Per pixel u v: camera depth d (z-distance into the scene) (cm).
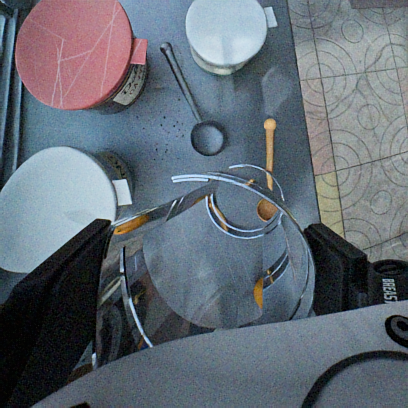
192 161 32.2
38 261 17.5
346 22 141.9
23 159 26.5
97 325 6.6
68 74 20.9
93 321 6.6
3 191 18.0
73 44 21.6
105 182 20.4
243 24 29.9
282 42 39.4
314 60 131.9
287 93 37.6
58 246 18.1
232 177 8.9
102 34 22.6
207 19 29.0
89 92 20.9
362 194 119.7
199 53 27.8
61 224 18.5
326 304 7.3
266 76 37.5
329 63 133.4
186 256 28.5
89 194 19.8
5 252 17.3
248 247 30.7
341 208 115.6
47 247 17.9
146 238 27.9
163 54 34.9
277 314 8.4
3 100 27.5
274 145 35.3
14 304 5.1
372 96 134.4
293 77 38.4
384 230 116.9
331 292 7.2
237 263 29.7
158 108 32.9
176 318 8.5
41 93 19.6
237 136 34.5
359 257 6.9
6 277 23.8
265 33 30.1
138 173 30.1
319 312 7.7
